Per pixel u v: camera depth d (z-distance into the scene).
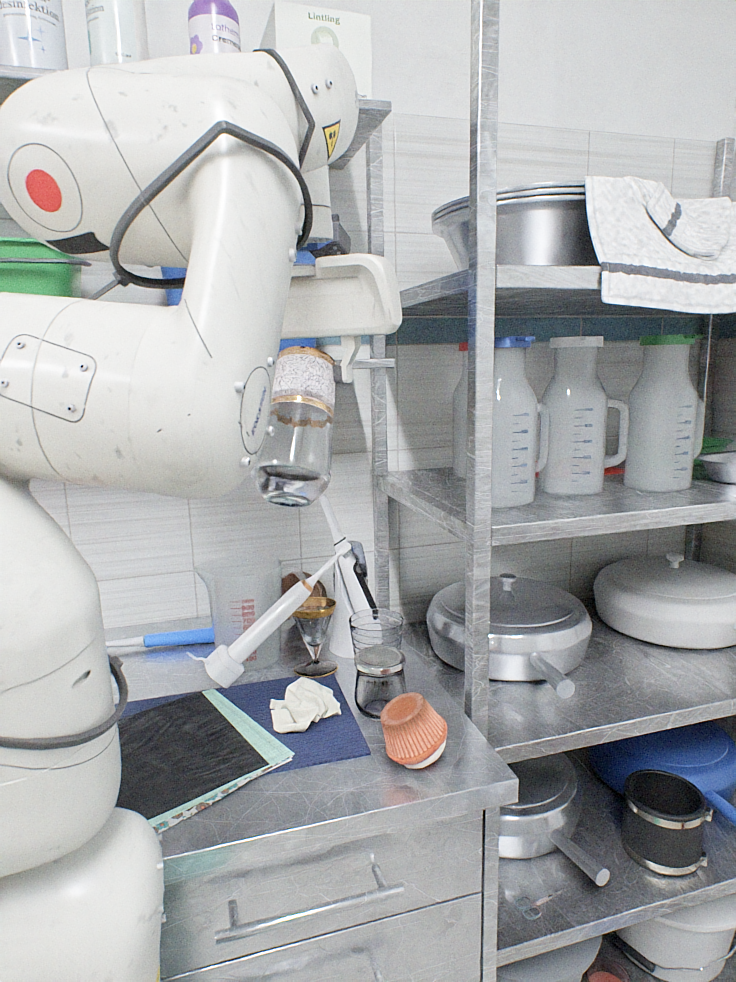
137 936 0.344
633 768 1.237
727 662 1.106
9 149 0.280
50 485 1.069
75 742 0.283
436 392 1.234
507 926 0.988
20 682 0.260
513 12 1.150
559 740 0.904
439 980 0.779
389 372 1.200
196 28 0.834
